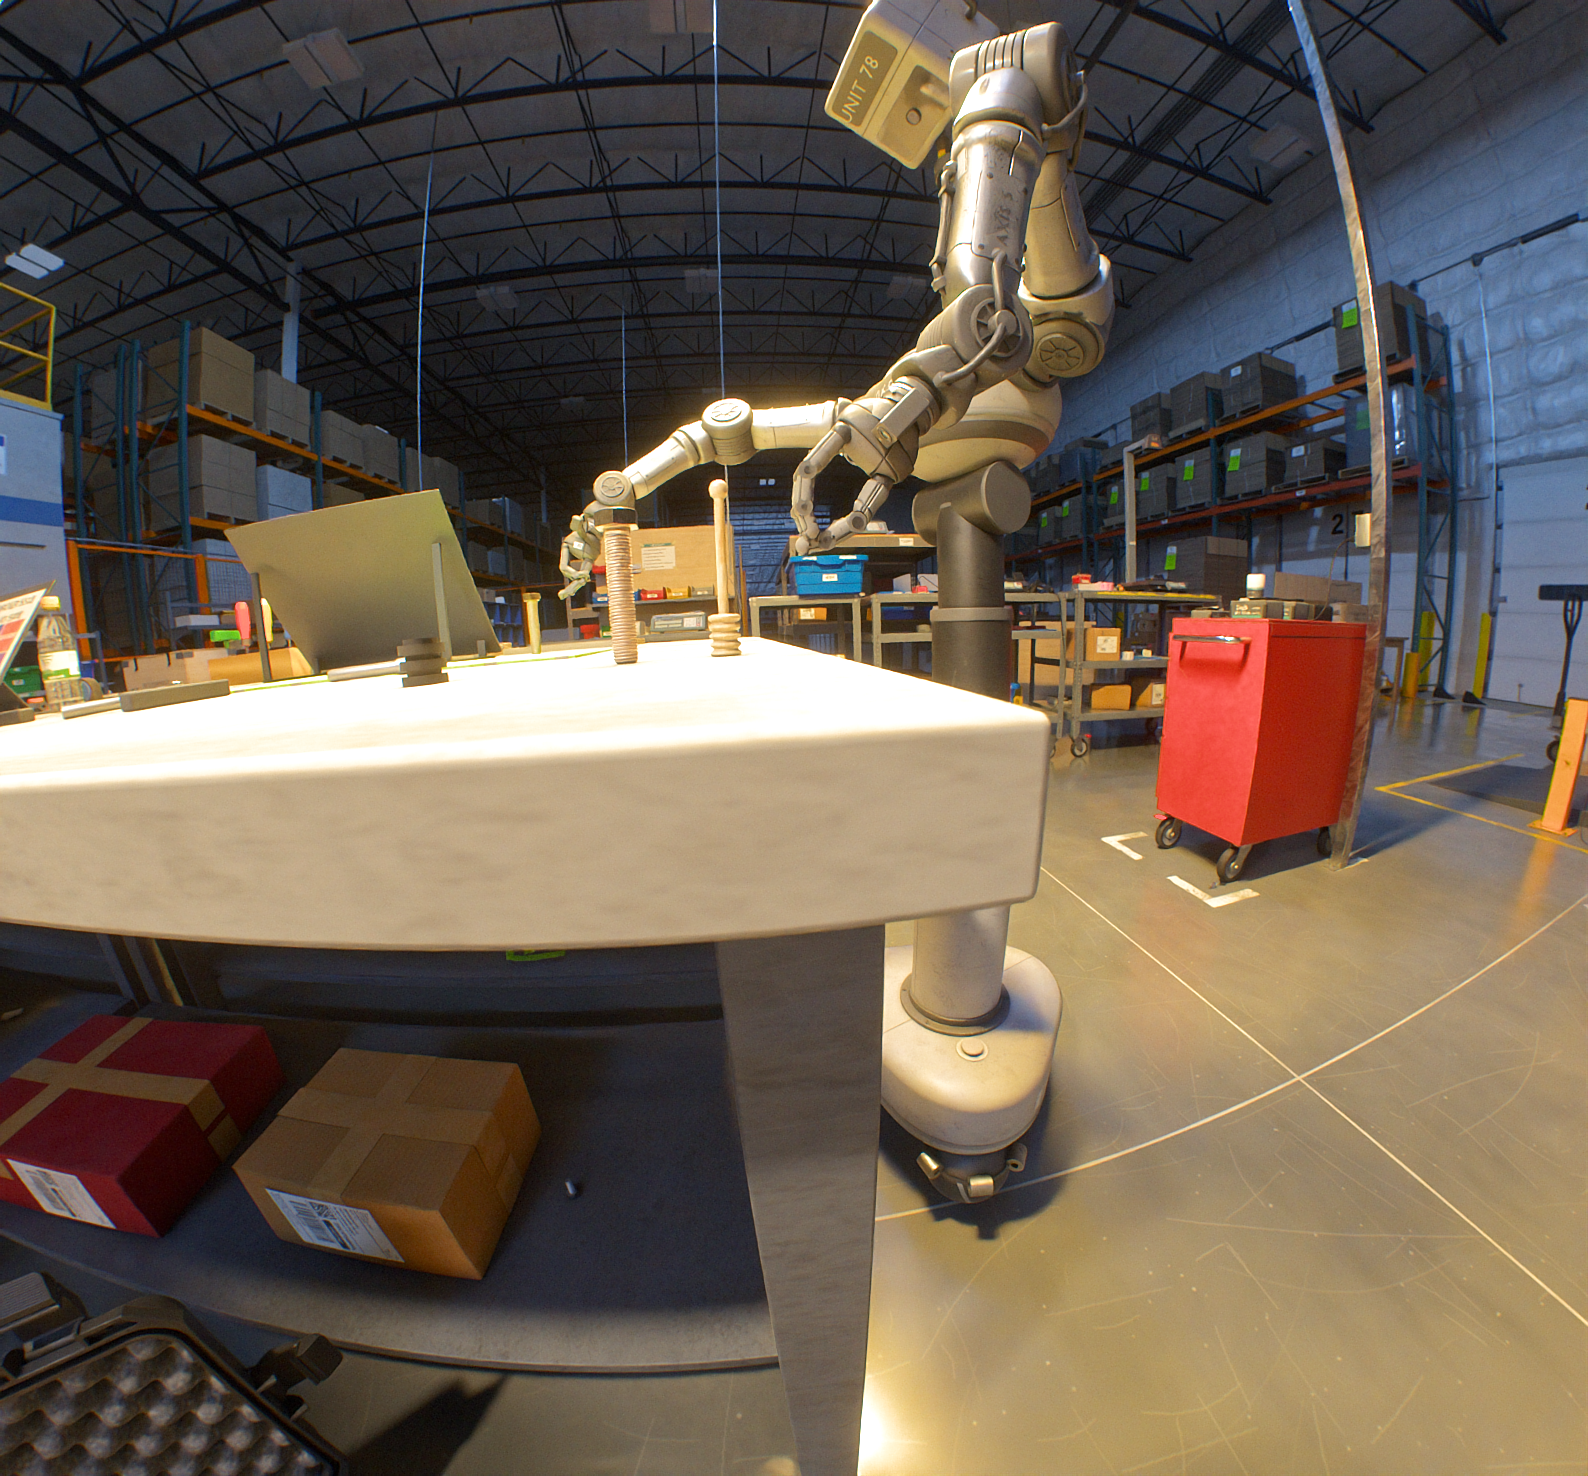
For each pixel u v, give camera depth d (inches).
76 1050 17.65
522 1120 22.34
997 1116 23.62
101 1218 12.09
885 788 3.03
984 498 22.69
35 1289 4.54
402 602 32.08
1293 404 237.07
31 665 97.49
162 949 31.82
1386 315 171.22
